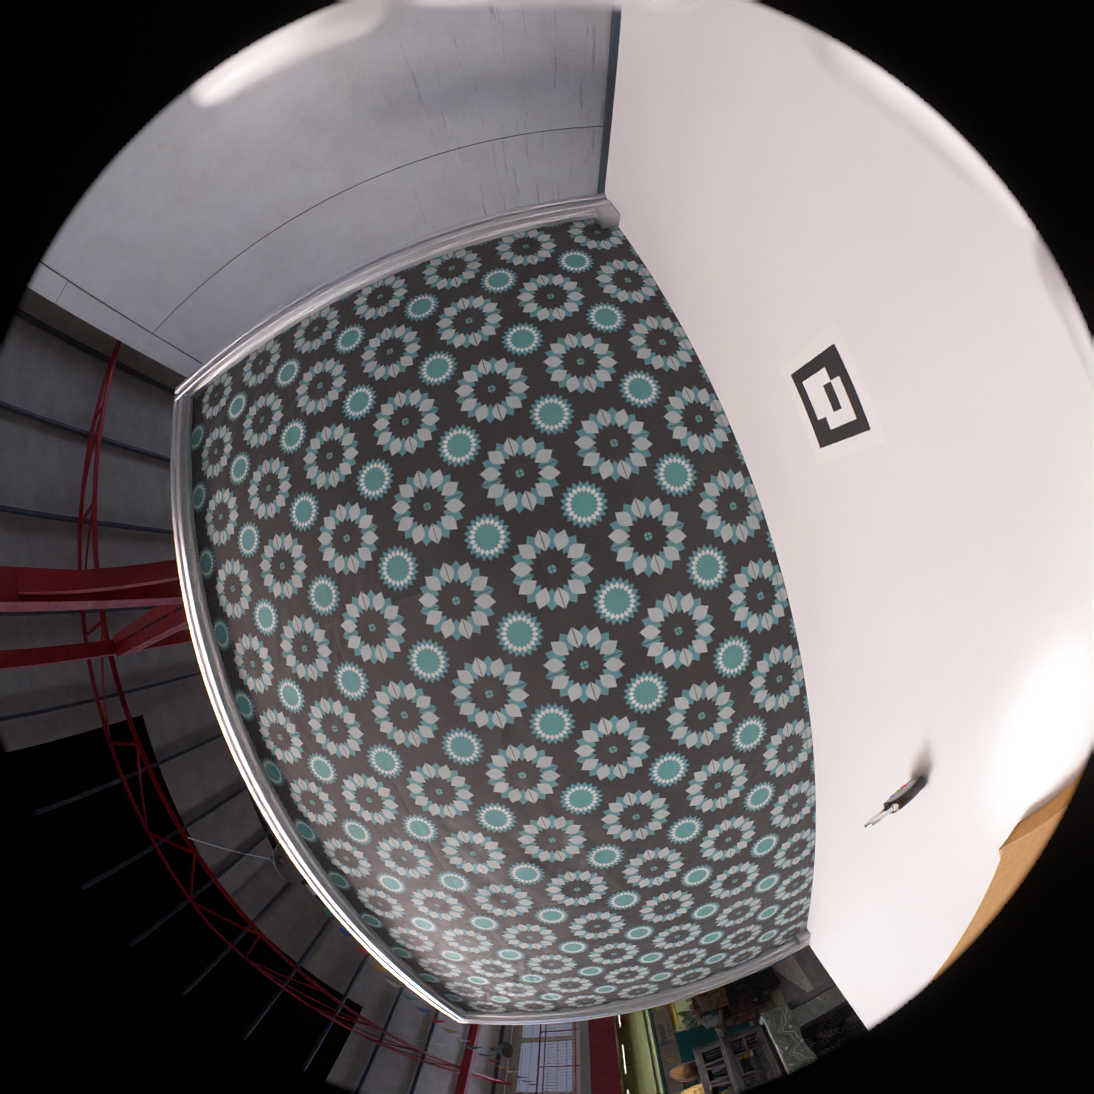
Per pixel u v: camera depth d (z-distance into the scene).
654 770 0.388
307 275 1.377
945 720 0.156
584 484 0.409
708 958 0.355
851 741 0.294
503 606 0.404
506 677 0.399
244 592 0.413
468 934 0.374
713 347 0.372
